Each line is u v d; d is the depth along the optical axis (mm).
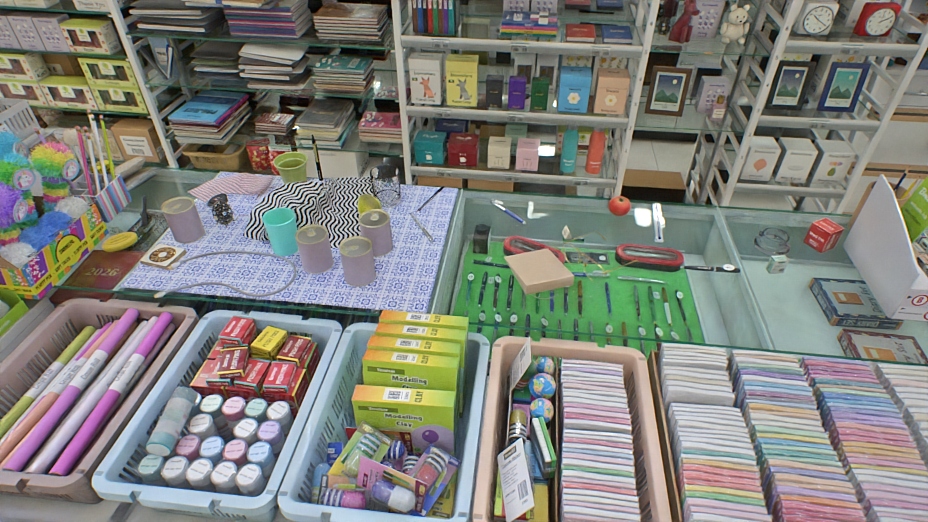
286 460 1006
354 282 1318
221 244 1446
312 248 1313
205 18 2270
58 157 1348
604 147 2549
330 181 1628
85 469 992
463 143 2440
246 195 1620
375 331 1162
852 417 1057
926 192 1247
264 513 1021
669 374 1132
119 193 1548
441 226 1512
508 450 1025
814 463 987
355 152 2517
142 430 1070
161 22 2246
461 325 1176
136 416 1075
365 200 1479
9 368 1170
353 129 2638
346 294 1306
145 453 1074
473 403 1101
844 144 2329
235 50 2402
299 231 1345
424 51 2360
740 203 2505
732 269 1361
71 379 1183
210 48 2404
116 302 1311
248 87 2368
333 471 1014
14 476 983
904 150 2681
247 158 2774
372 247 1394
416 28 2155
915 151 2679
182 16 2226
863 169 2269
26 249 1256
